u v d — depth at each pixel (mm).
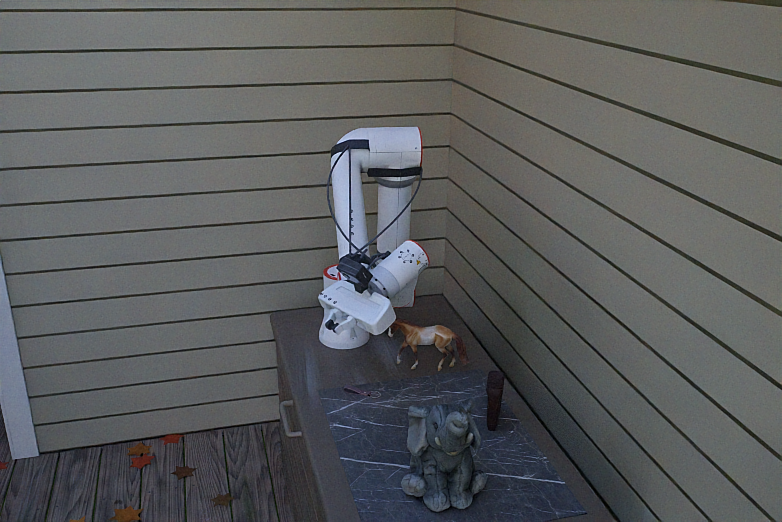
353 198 1903
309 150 2525
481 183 2389
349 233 1839
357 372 2076
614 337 1696
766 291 1229
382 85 2508
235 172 2487
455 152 2596
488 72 2258
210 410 2791
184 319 2631
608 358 1729
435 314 2410
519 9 2018
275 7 2329
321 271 2700
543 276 2018
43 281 2454
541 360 2075
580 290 1829
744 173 1254
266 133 2466
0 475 2568
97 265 2481
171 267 2550
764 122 1201
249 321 2699
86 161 2351
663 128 1456
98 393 2650
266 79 2402
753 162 1232
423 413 1565
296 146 2508
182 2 2255
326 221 2635
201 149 2430
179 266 2556
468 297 2596
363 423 1850
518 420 1872
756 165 1226
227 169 2476
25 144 2287
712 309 1362
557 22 1824
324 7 2367
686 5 1359
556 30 1832
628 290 1624
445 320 2373
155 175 2422
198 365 2711
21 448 2637
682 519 1506
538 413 2124
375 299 1664
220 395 2779
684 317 1444
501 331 2335
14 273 2421
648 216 1529
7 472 2583
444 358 2076
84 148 2336
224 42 2328
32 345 2524
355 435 1804
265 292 2674
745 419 1303
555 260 1942
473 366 2115
